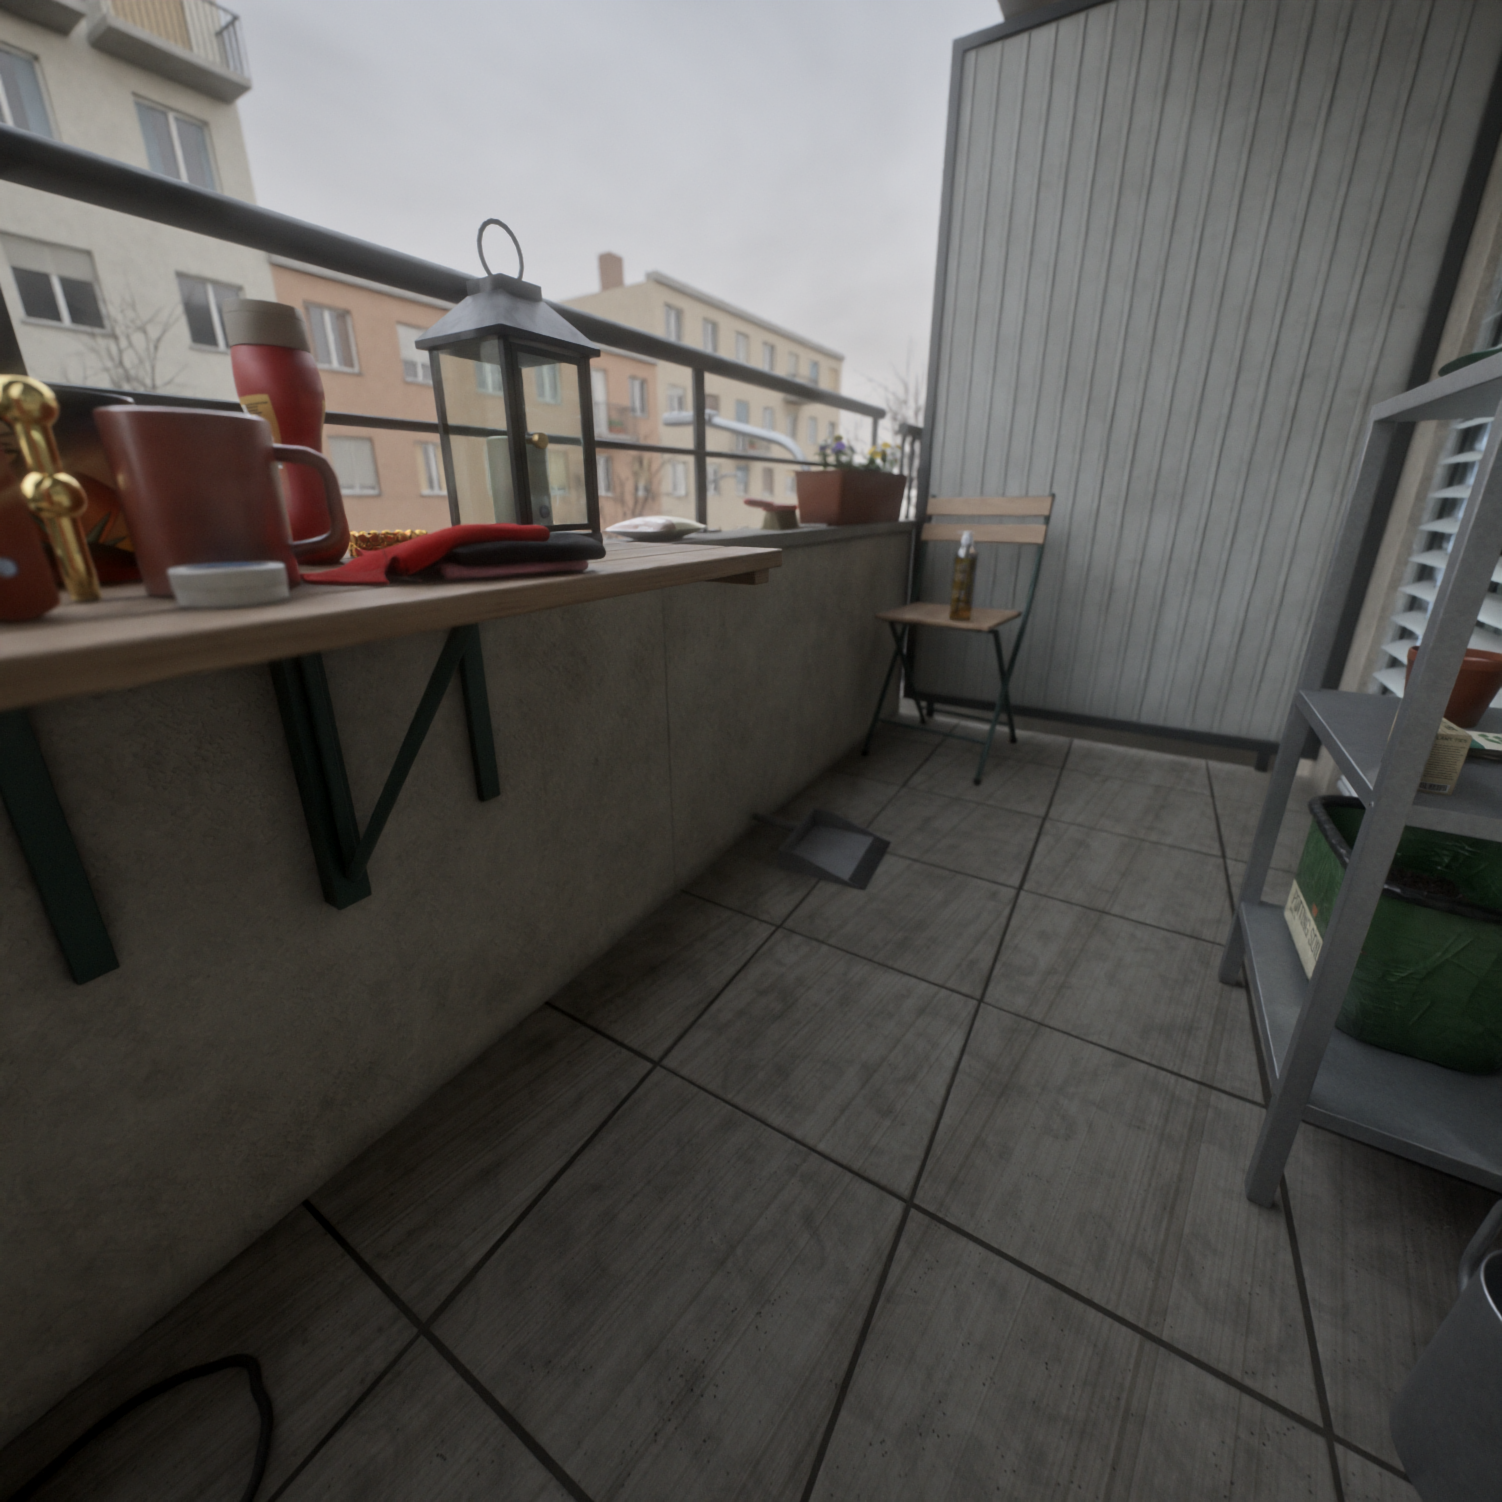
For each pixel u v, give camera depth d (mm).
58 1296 619
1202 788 1952
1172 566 2047
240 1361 657
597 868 1198
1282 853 1593
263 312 478
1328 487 1809
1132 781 2007
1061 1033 1063
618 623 1141
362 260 825
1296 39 1622
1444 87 1520
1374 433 884
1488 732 812
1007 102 1957
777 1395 636
